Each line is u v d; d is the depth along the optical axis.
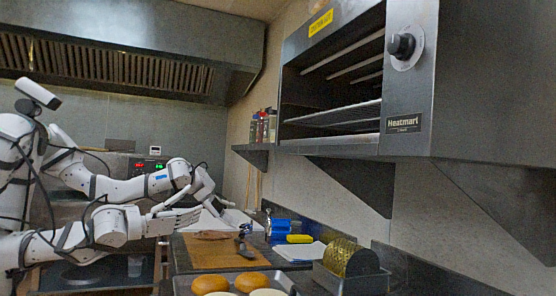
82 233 0.817
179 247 1.330
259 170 2.510
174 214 0.932
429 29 0.460
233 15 2.509
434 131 0.447
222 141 3.890
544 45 0.533
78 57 3.111
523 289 0.730
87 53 3.139
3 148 0.761
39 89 0.959
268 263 1.204
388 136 0.527
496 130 0.493
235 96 3.385
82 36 2.139
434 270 0.924
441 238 0.944
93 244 0.810
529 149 0.522
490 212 0.600
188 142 3.747
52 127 1.174
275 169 2.277
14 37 2.880
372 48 0.805
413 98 0.481
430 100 0.450
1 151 0.758
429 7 0.463
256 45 2.578
